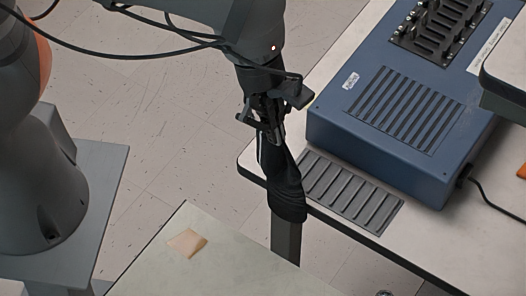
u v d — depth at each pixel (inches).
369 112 66.67
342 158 68.60
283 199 66.27
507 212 66.38
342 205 66.84
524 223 65.98
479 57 69.55
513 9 72.31
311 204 67.07
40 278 69.68
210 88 118.45
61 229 70.78
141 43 122.70
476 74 68.63
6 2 52.95
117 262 104.46
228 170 111.42
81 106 116.83
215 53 121.73
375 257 104.82
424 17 70.52
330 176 68.23
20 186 66.09
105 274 103.62
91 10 126.02
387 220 66.14
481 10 72.08
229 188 109.99
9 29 54.53
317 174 68.33
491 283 63.52
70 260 70.54
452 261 64.47
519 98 47.16
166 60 121.06
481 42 70.41
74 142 76.69
